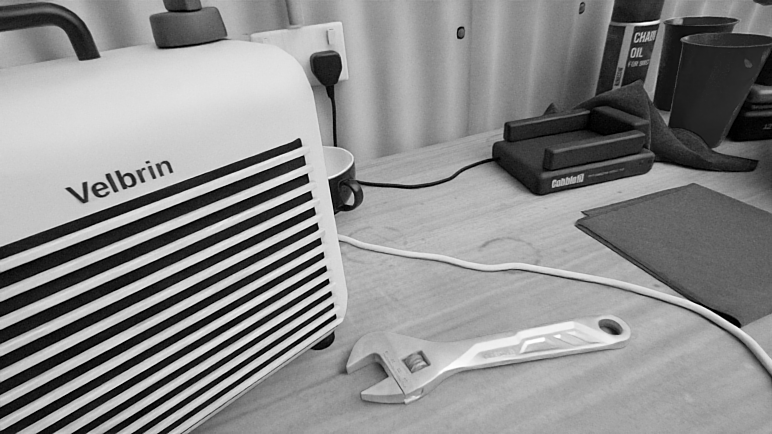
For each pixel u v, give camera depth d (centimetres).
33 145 14.6
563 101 72.3
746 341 27.8
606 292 33.5
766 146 53.1
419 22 56.3
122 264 17.6
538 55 66.2
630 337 29.5
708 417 24.1
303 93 21.3
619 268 35.8
